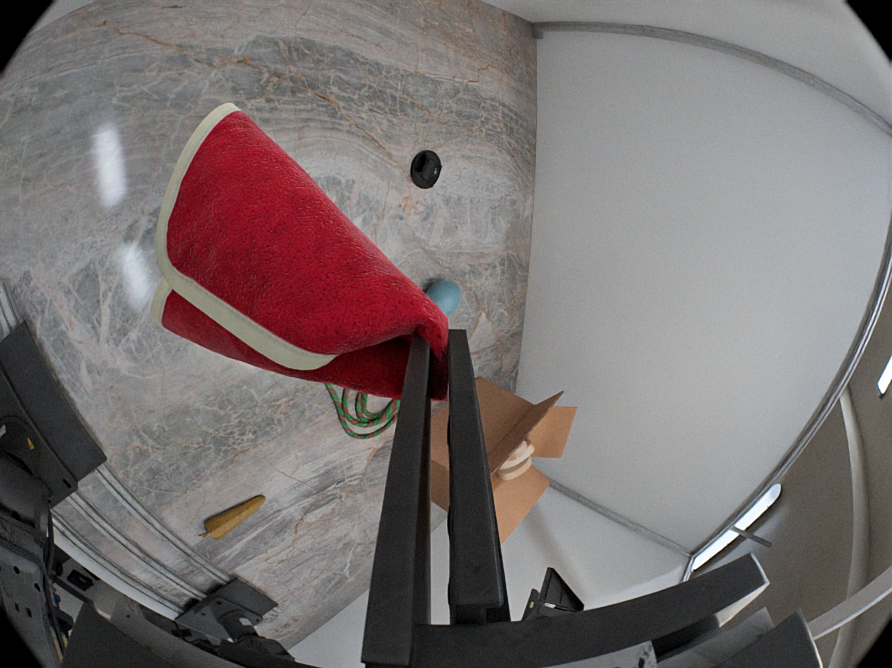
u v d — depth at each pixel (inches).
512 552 40.03
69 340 7.92
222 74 9.12
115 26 3.81
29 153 3.59
